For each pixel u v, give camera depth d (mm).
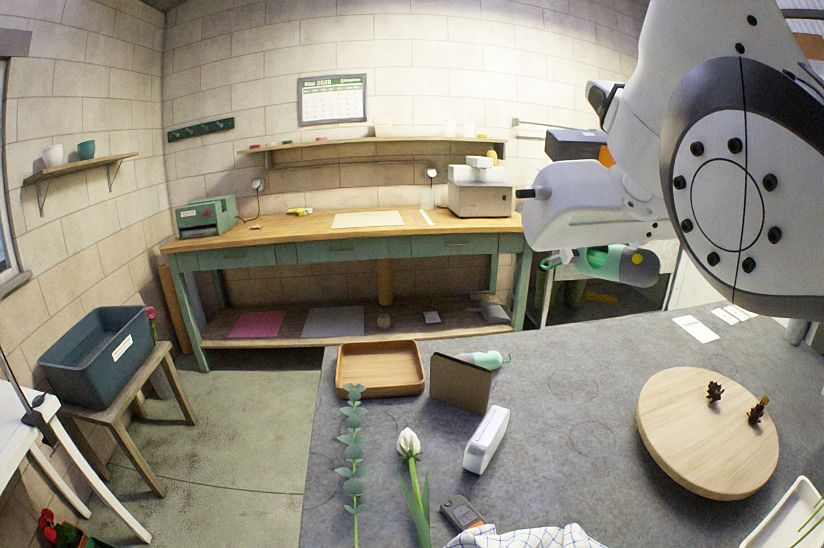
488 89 2125
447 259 2585
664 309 2349
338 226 1867
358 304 2526
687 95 80
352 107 2097
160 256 2076
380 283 2447
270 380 2026
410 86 2081
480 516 368
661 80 137
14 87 515
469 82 2097
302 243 1798
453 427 547
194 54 1776
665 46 119
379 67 2010
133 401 1492
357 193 2335
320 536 353
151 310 1685
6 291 661
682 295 2123
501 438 503
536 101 2175
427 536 337
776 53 60
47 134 840
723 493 255
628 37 1952
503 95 2147
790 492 183
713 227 81
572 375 651
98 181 1327
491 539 330
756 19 57
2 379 587
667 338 733
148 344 1311
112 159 1277
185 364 2116
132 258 1723
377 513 393
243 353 2293
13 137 611
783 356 532
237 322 2262
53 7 521
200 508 1101
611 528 318
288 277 2515
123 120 1467
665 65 126
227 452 1446
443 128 2215
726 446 327
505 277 2690
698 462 324
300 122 2090
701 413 412
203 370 2040
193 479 1244
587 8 1858
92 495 941
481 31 1946
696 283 1958
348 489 397
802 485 179
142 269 1840
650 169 183
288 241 1750
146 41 1465
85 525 764
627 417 512
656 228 268
